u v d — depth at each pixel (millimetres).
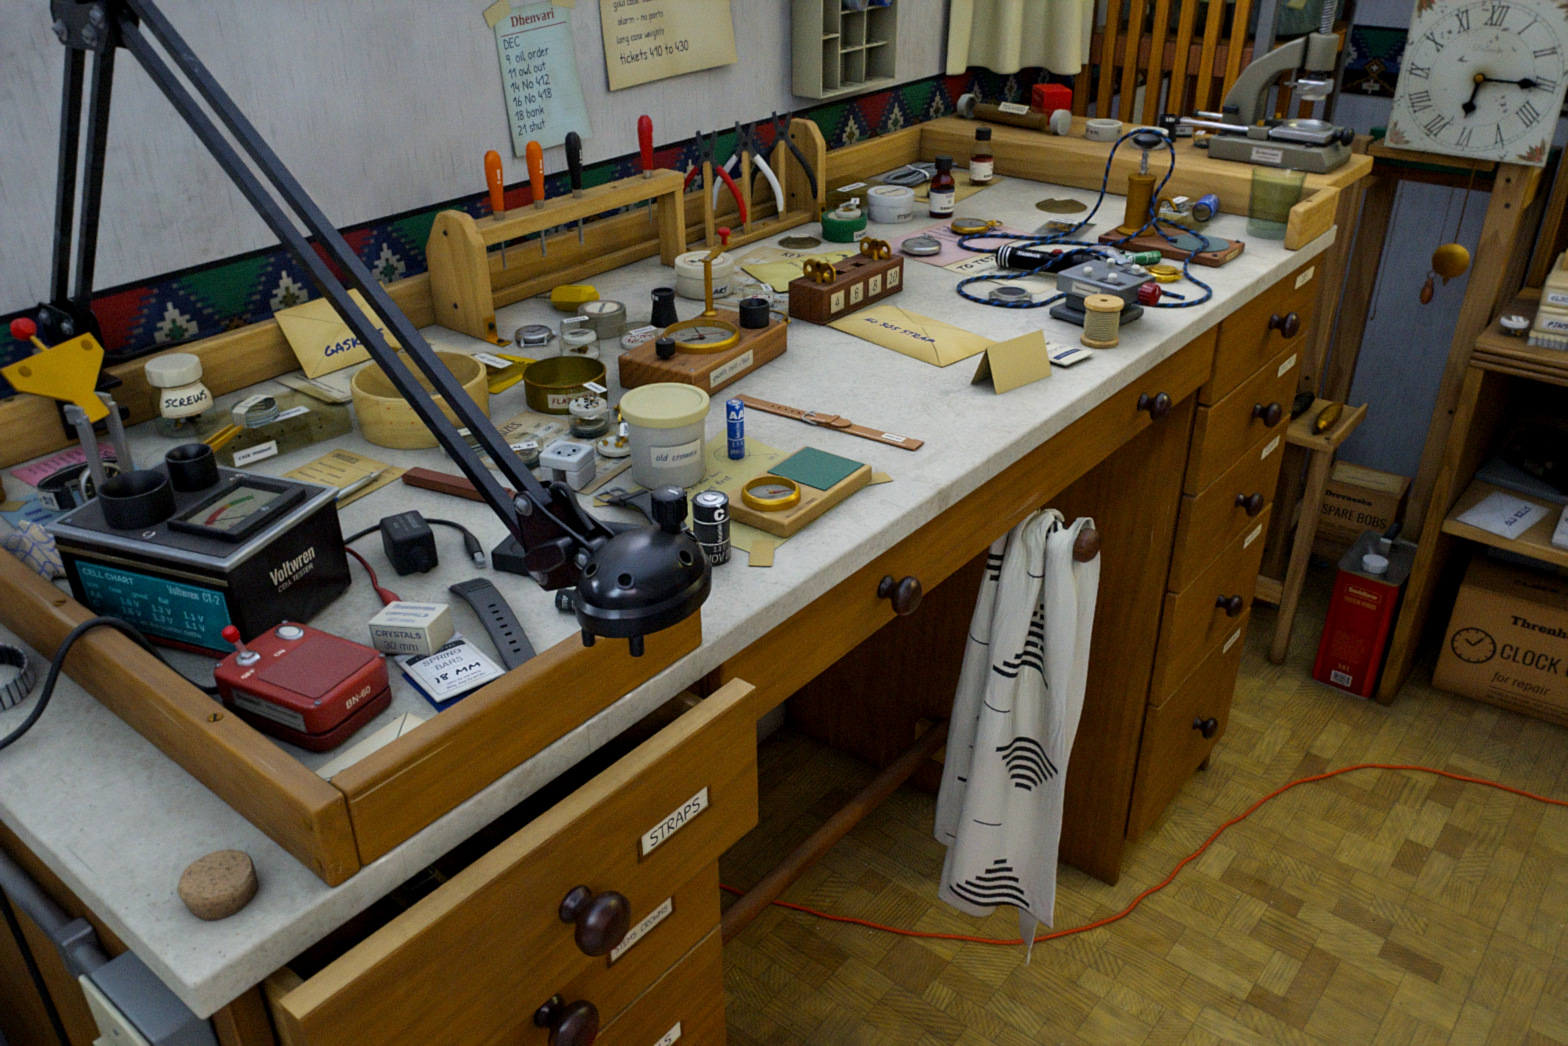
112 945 743
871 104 1864
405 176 1286
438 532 943
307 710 702
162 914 614
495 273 1376
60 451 1071
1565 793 2030
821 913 1812
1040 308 1364
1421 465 2211
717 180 1556
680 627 785
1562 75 1831
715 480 1012
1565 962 1731
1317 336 2239
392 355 731
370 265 1286
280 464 1045
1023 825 1367
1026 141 1838
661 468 985
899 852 1926
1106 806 1806
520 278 1406
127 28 774
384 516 965
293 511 807
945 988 1701
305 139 1190
